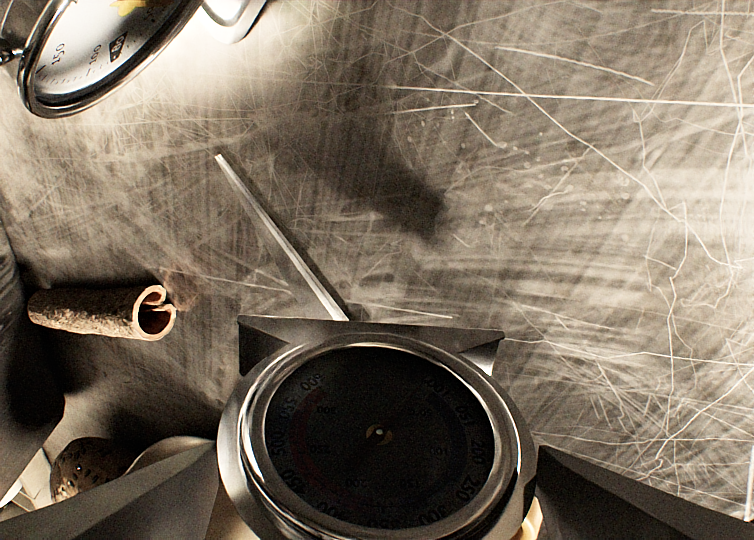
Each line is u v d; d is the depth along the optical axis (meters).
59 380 0.401
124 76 0.156
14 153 0.256
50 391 0.382
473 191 0.169
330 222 0.200
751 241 0.144
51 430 0.402
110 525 0.082
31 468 0.519
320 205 0.197
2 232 0.292
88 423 0.430
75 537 0.074
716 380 0.173
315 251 0.213
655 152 0.140
